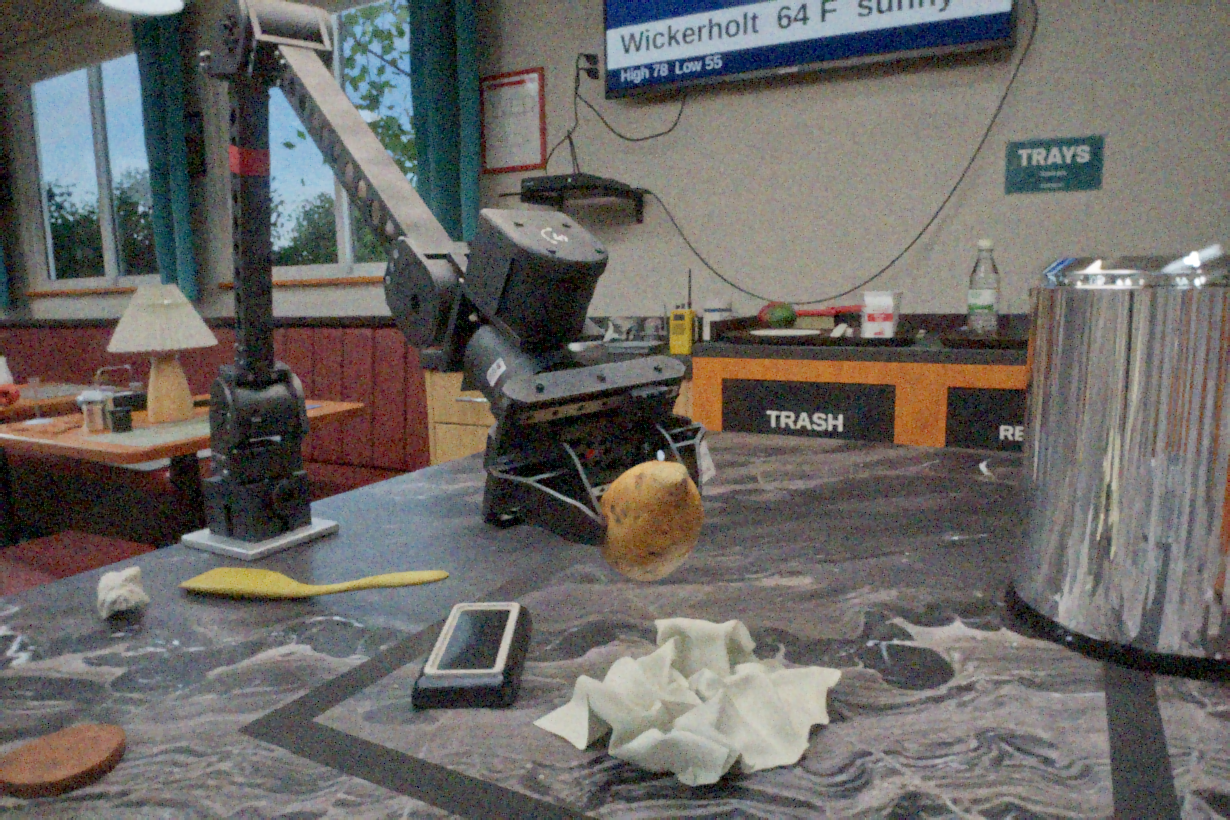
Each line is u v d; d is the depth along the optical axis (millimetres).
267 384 890
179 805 451
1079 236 1911
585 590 771
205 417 2225
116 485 3104
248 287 847
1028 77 1908
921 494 1082
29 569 1863
